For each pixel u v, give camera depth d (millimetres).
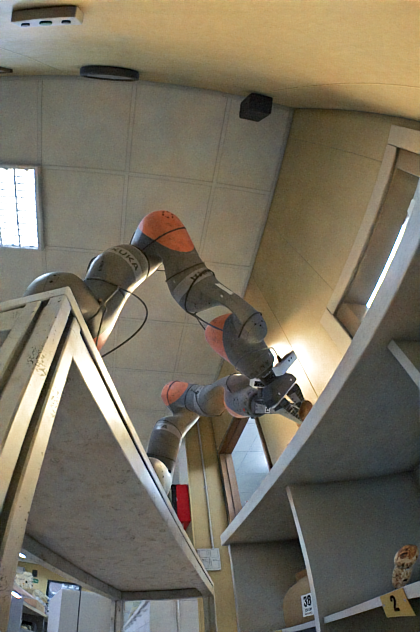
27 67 1344
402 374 523
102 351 2952
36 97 1767
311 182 1615
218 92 1766
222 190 2132
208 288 873
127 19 560
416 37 271
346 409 572
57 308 257
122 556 703
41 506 528
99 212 2218
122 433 362
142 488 402
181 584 927
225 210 2213
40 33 679
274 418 1840
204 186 2118
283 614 701
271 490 756
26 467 165
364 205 1170
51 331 234
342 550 588
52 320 243
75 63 1239
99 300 756
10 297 2611
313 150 1587
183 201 2178
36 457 177
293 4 317
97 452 351
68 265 2452
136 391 3262
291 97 1373
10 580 120
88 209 2204
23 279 2516
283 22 417
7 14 467
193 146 1968
